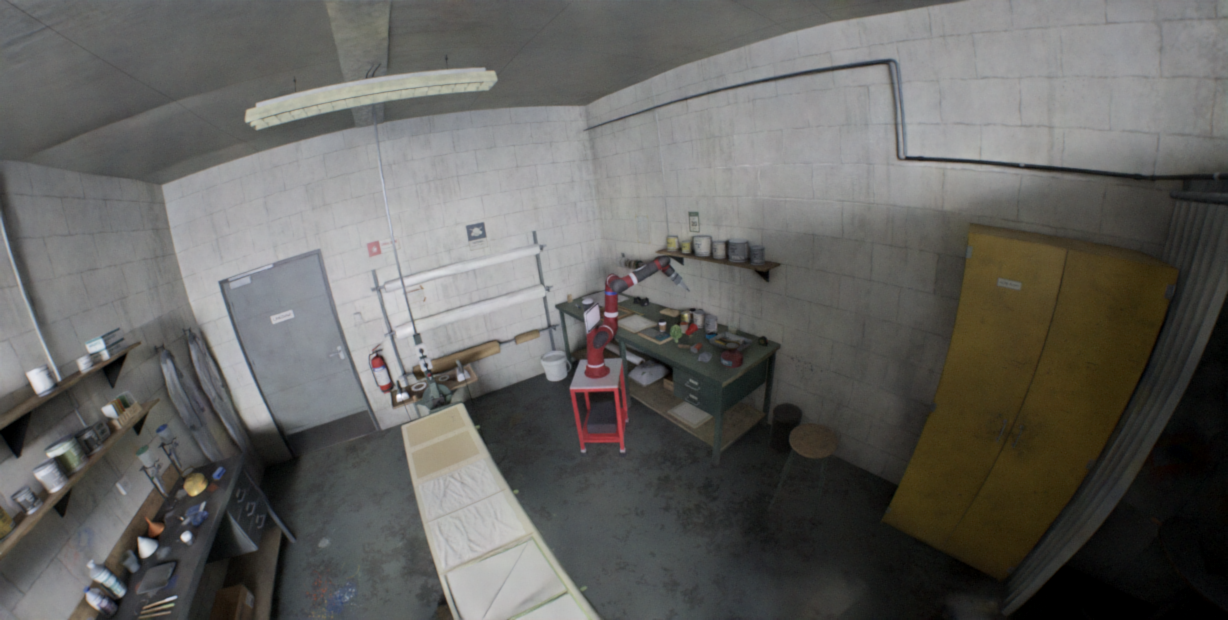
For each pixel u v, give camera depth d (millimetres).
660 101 3034
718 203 2881
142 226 1462
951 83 1114
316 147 2585
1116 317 521
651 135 3285
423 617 1522
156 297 1595
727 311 3133
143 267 1460
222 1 571
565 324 4412
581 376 2874
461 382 2661
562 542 2125
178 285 1936
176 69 724
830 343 2306
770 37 1914
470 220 3641
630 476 2685
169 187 1775
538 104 3634
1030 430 874
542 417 3605
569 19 1638
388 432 3461
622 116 3441
